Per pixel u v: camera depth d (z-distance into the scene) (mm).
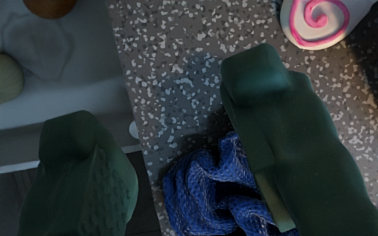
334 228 126
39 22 764
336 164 138
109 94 783
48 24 763
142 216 1451
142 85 404
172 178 414
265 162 145
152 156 418
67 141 170
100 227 162
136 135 705
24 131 808
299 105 157
